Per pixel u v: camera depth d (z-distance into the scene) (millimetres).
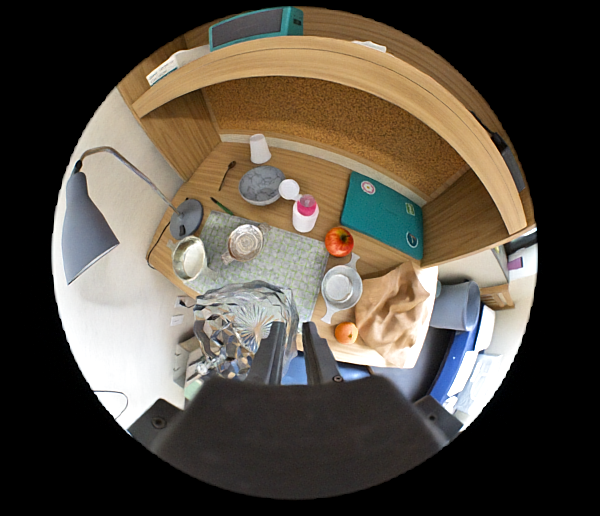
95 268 149
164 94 84
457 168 199
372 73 56
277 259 381
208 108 319
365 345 332
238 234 384
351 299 331
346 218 396
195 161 433
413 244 384
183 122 272
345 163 460
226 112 338
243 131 431
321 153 459
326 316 306
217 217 407
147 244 380
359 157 397
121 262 265
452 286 685
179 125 266
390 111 199
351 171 465
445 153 195
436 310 746
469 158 64
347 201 410
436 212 344
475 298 525
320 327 346
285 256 383
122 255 266
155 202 361
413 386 834
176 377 575
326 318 304
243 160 469
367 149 349
